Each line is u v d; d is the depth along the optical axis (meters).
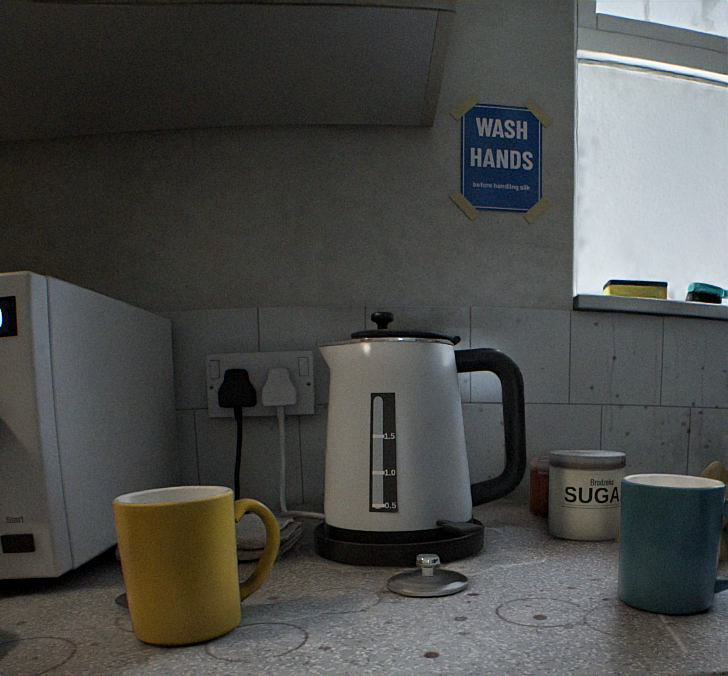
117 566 0.577
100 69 0.562
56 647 0.376
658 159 1.007
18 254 0.738
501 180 0.830
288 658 0.373
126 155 0.734
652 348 0.921
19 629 0.405
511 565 0.589
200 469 0.852
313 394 0.821
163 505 0.359
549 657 0.379
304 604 0.473
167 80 0.605
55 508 0.482
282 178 0.782
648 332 0.914
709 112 0.998
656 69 0.959
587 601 0.485
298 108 0.715
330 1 0.491
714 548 0.446
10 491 0.461
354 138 0.784
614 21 0.912
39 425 0.455
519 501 0.940
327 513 0.614
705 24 0.954
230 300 0.811
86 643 0.385
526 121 0.813
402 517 0.578
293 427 0.862
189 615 0.381
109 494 0.590
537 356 0.896
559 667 0.365
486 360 0.621
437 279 0.853
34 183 0.718
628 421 0.943
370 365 0.560
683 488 0.425
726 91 0.992
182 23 0.501
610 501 0.685
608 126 0.979
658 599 0.449
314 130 0.772
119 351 0.608
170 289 0.792
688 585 0.443
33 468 0.460
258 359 0.797
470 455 0.915
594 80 0.954
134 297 0.785
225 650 0.382
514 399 0.635
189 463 0.848
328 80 0.646
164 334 0.746
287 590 0.508
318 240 0.812
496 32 0.774
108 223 0.753
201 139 0.748
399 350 0.558
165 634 0.379
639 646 0.395
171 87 0.622
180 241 0.778
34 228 0.734
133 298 0.785
